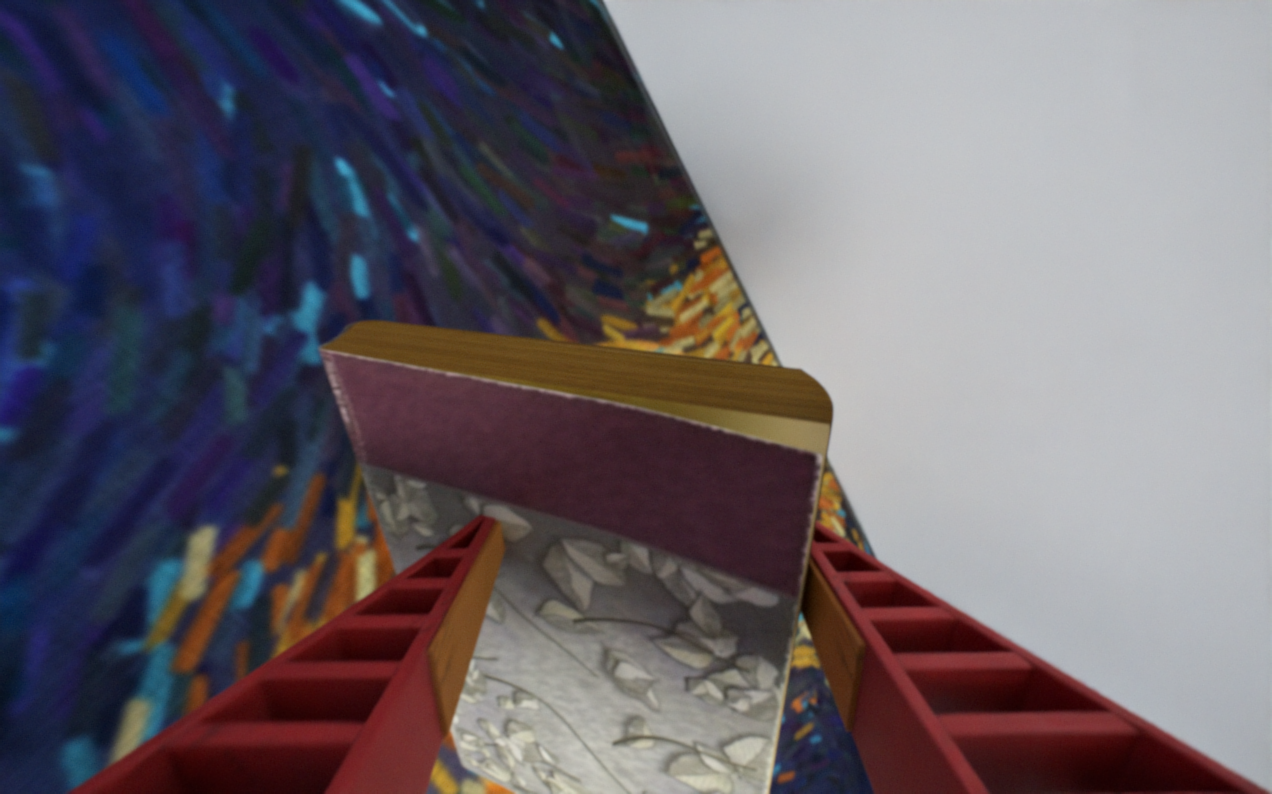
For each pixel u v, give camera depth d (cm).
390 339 12.1
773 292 36.9
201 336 17.0
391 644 8.5
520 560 12.3
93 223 15.4
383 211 21.0
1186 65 19.9
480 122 24.1
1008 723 6.4
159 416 16.2
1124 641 41.6
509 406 10.2
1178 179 22.1
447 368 10.6
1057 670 7.1
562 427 9.9
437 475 12.1
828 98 26.9
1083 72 21.4
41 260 14.7
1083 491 34.5
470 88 23.9
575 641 13.0
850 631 8.2
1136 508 33.3
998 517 39.9
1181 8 19.0
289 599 18.4
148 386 16.1
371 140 20.8
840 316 35.3
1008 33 21.8
